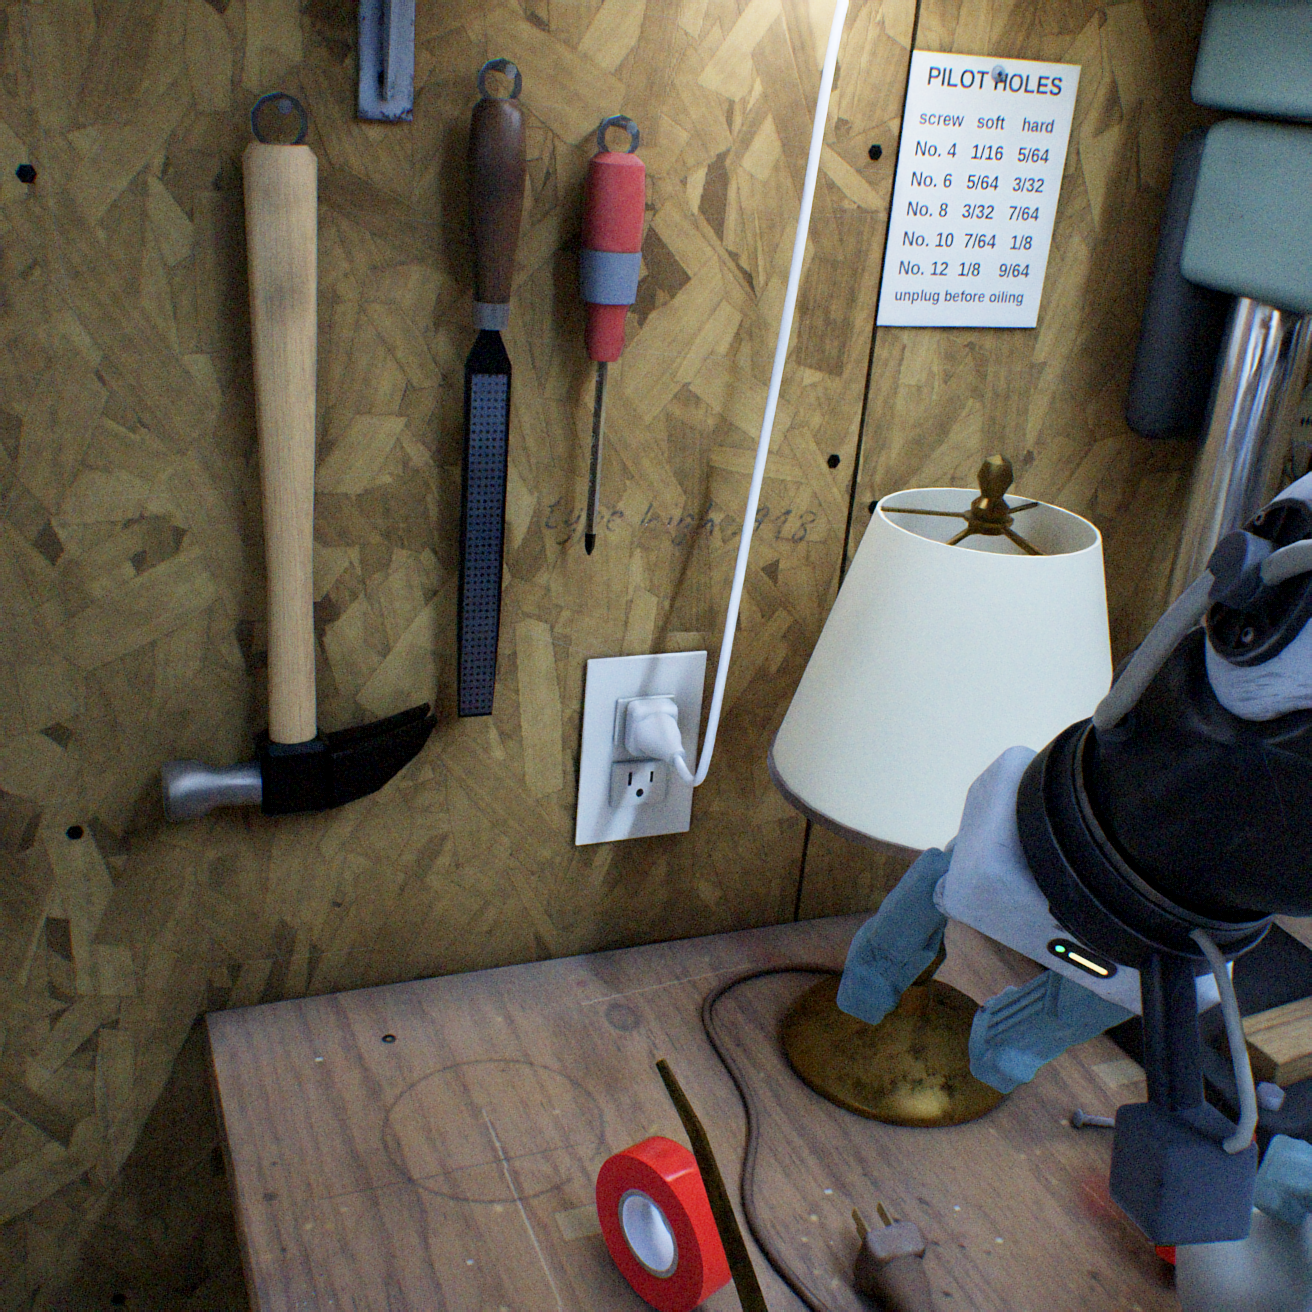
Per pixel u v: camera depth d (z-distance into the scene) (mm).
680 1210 616
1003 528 694
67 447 674
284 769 737
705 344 769
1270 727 308
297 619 716
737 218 750
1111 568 928
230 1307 894
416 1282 647
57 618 701
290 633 717
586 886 872
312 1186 694
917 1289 639
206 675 738
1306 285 720
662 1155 632
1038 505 745
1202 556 834
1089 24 781
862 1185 725
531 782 831
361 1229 672
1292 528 309
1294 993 858
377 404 718
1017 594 663
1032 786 381
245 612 733
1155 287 821
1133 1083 815
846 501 837
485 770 818
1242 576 304
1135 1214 336
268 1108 740
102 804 744
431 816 816
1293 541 305
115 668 720
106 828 750
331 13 646
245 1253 656
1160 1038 351
